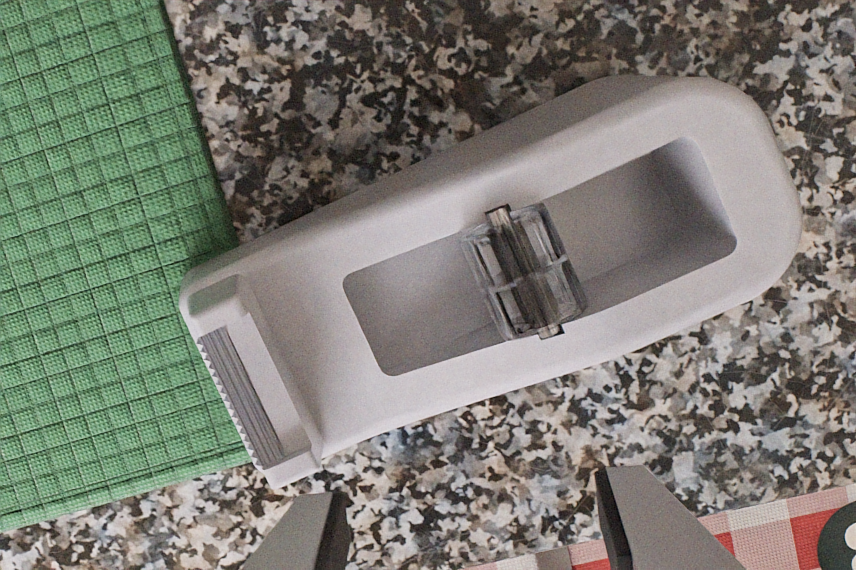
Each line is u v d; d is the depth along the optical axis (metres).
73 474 0.429
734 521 0.545
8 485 0.433
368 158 0.405
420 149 0.403
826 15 0.385
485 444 0.418
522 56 0.395
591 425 0.414
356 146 0.404
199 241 0.412
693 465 0.414
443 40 0.396
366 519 0.426
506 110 0.398
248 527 0.430
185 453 0.424
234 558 0.432
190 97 0.405
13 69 0.406
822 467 0.410
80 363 0.422
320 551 0.192
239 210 0.411
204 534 0.432
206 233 0.411
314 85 0.402
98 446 0.427
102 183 0.410
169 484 0.427
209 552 0.433
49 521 0.436
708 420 0.411
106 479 0.429
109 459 0.427
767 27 0.387
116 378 0.422
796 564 0.546
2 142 0.411
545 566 0.553
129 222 0.412
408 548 0.427
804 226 0.397
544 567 0.553
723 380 0.408
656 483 0.193
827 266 0.399
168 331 0.418
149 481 0.427
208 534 0.432
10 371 0.425
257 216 0.411
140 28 0.401
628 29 0.391
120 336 0.419
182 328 0.417
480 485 0.421
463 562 0.426
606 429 0.414
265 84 0.403
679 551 0.169
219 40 0.402
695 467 0.414
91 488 0.430
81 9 0.401
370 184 0.406
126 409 0.424
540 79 0.396
